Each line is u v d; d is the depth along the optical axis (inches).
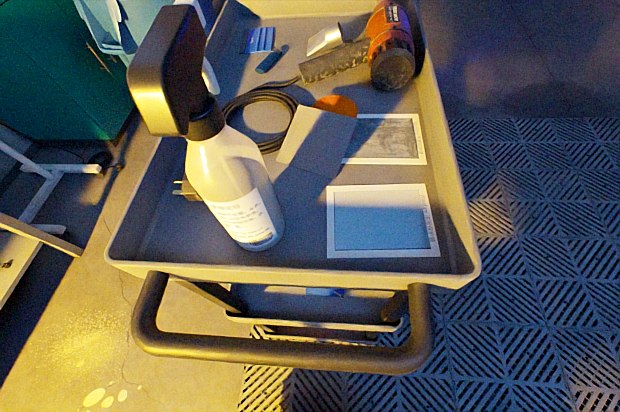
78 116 58.52
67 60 53.05
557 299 42.73
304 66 18.45
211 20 52.57
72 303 48.12
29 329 46.41
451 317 43.66
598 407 35.92
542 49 74.65
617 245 46.32
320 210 14.46
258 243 12.59
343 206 14.42
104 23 44.86
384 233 13.49
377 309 25.70
